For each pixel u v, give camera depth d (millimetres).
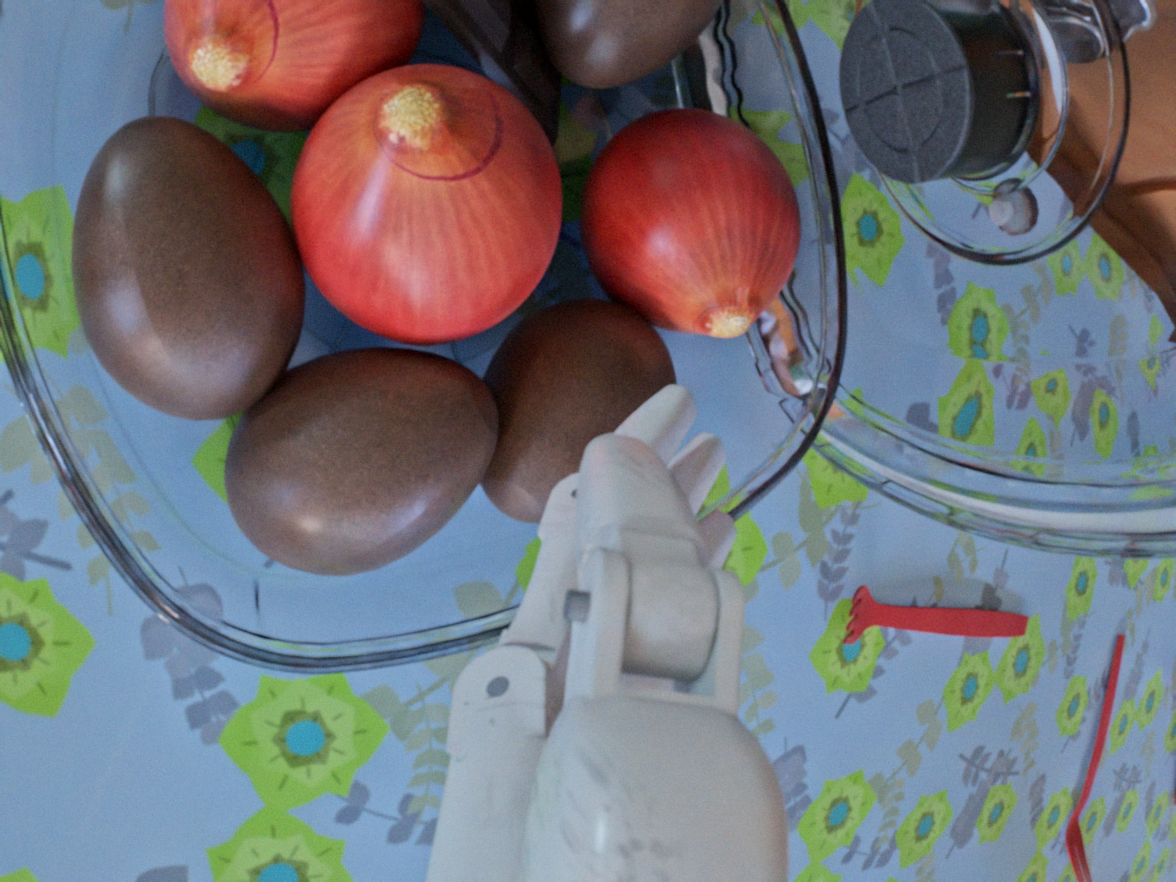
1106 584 494
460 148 161
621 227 226
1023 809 464
